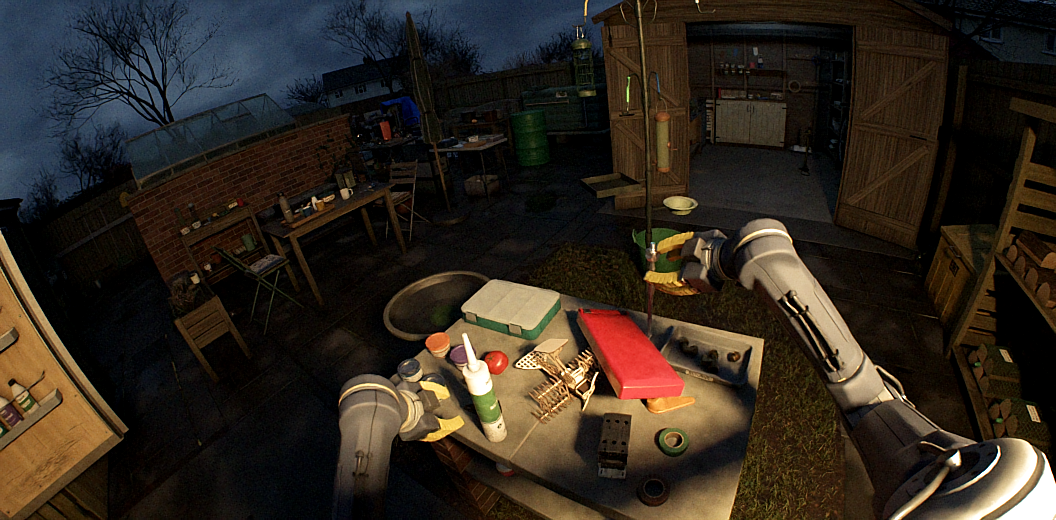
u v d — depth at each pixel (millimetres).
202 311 2056
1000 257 911
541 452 716
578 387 800
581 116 7051
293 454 1611
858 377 391
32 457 590
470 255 3418
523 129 5852
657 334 981
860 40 1999
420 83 3557
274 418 1845
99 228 4832
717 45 5401
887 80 1963
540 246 3379
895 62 1838
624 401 801
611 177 1603
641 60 1288
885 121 2120
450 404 868
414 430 532
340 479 422
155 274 4753
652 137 3432
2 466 460
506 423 797
